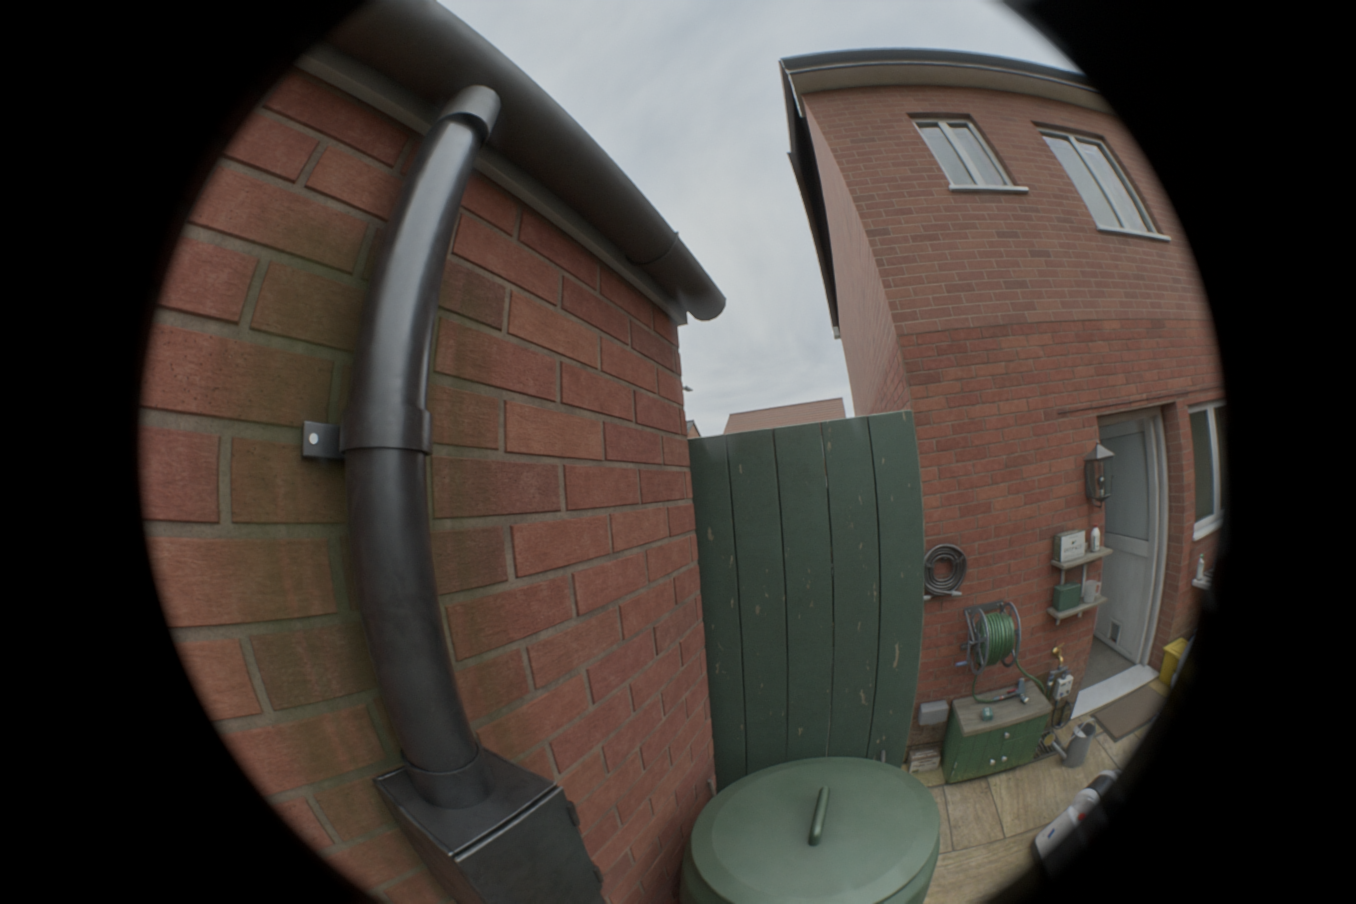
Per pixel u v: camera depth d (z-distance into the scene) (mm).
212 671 69
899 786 464
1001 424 1651
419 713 176
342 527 227
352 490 189
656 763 594
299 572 177
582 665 486
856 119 2029
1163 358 985
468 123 246
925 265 1862
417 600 202
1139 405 1137
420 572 211
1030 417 1567
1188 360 816
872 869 271
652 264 685
